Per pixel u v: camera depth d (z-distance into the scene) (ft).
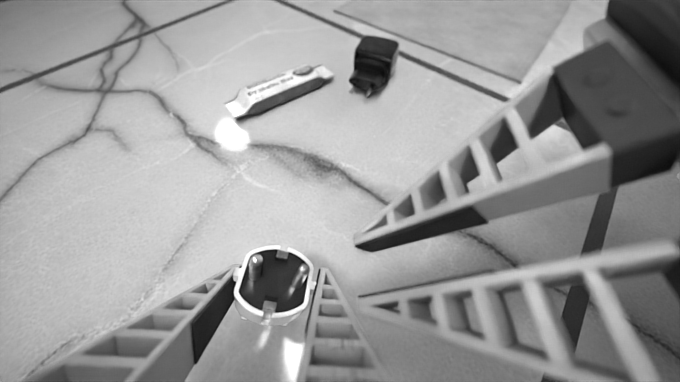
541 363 0.178
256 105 0.909
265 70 1.108
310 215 0.734
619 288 0.640
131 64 1.115
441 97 1.030
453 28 1.311
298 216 0.732
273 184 0.790
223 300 0.385
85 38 1.222
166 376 0.269
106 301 0.603
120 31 1.262
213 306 0.355
